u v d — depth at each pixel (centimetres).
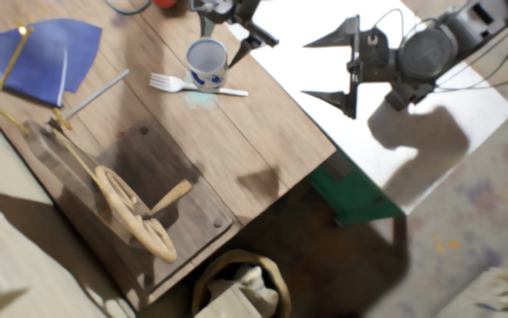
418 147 99.6
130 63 97.6
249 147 94.0
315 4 106.4
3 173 80.0
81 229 90.5
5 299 16.6
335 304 164.1
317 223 170.0
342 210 150.4
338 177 144.8
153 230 78.0
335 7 106.3
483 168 174.4
